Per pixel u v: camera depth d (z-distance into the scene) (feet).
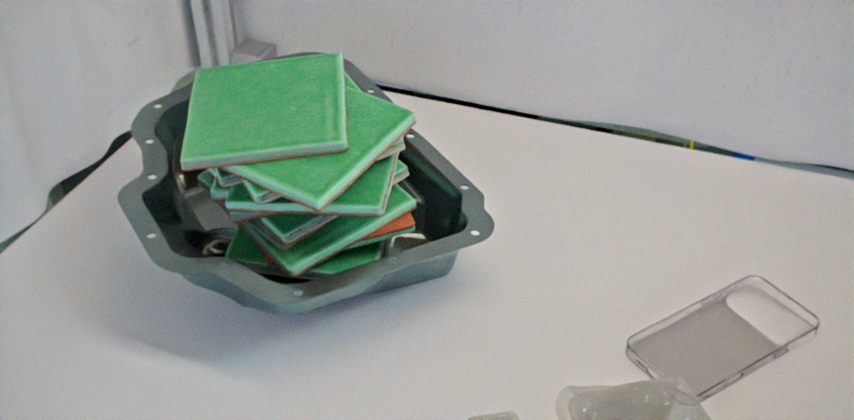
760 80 3.053
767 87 3.056
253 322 2.564
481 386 2.387
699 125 3.242
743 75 3.070
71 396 2.354
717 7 2.987
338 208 2.437
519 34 3.253
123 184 3.063
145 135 2.767
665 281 2.704
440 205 2.766
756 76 3.052
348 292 2.449
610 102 3.320
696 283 2.698
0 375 2.408
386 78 3.586
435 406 2.334
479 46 3.337
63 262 2.756
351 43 3.542
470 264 2.759
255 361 2.450
